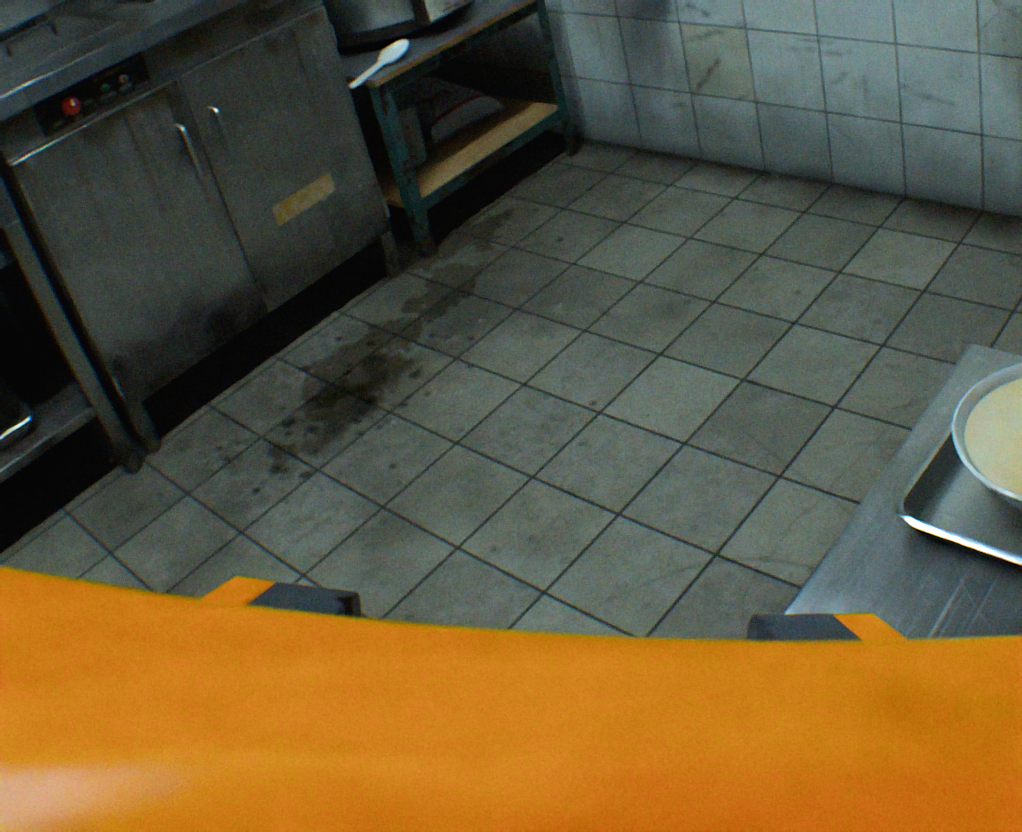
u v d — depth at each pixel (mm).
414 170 2763
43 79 1748
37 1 2081
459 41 2598
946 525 604
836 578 584
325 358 2312
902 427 1843
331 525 1827
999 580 560
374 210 2482
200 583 1724
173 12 1957
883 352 2040
